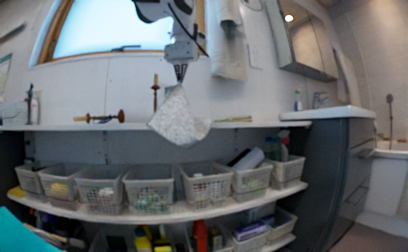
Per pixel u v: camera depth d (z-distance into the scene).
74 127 0.341
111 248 0.496
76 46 0.618
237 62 0.681
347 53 1.125
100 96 0.557
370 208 0.496
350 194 0.432
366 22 0.726
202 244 0.492
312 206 0.544
